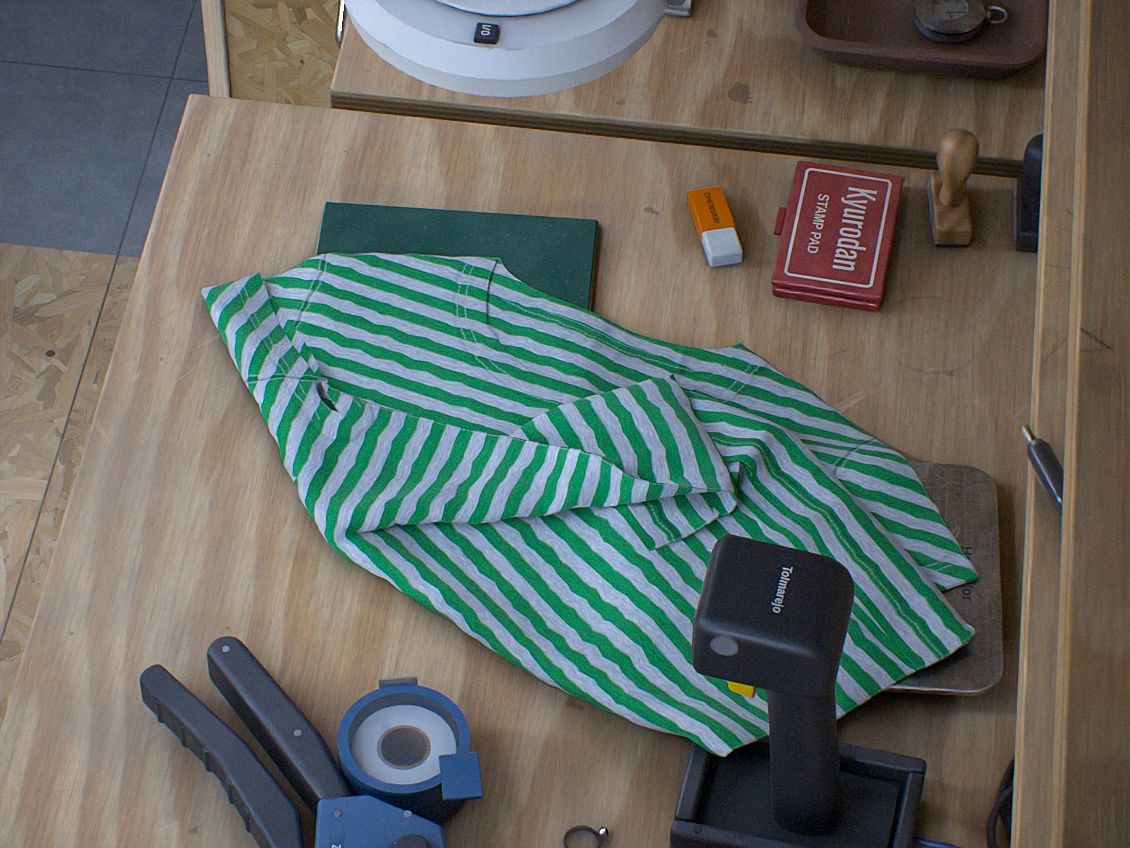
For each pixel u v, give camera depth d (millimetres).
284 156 2133
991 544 1903
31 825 1788
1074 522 854
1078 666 823
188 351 2019
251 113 2159
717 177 2125
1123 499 860
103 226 3174
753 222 2099
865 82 2186
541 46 1705
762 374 2009
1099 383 886
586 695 1830
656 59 2199
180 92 3300
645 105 2169
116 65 3325
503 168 2128
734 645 1631
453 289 2042
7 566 2896
